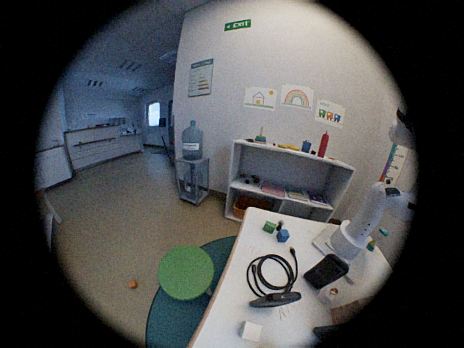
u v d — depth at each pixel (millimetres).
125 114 3685
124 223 759
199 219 1014
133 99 3643
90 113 2173
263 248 294
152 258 563
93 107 2211
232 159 821
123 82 2145
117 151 2487
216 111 1015
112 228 660
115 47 758
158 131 4072
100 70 1133
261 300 110
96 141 1734
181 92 1064
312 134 763
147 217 909
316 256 240
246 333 74
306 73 584
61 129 774
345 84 466
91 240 464
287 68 629
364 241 166
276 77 700
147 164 2289
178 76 995
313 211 946
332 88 539
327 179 808
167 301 337
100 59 828
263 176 1060
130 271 421
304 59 534
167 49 1303
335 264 124
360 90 414
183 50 836
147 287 375
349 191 743
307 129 767
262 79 750
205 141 1183
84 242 414
